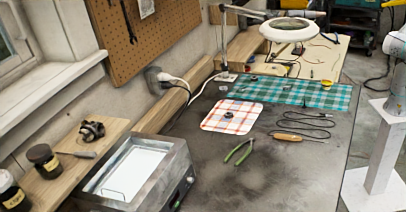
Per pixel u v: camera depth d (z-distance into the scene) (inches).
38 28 32.54
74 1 31.57
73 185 30.45
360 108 114.45
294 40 40.14
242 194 42.20
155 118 50.49
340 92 59.56
